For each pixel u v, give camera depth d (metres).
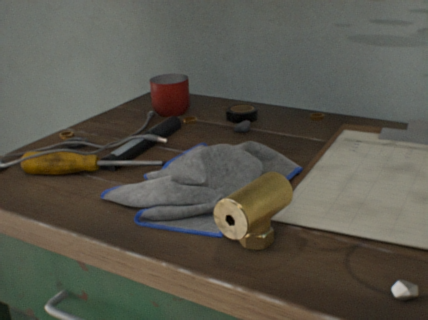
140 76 1.206
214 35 1.074
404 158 0.786
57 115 1.391
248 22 1.026
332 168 0.770
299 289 0.539
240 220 0.564
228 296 0.557
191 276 0.575
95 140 0.924
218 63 1.091
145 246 0.624
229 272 0.571
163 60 1.159
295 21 0.977
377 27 0.907
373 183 0.723
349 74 0.959
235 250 0.606
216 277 0.564
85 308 0.714
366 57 0.933
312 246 0.605
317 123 0.939
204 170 0.706
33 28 1.329
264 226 0.598
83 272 0.690
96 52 1.250
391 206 0.667
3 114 1.505
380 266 0.566
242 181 0.708
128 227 0.663
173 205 0.680
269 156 0.788
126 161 0.791
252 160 0.726
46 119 1.418
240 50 1.055
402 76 0.913
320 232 0.630
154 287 0.612
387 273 0.555
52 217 0.695
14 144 1.525
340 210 0.665
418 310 0.502
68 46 1.289
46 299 0.755
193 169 0.709
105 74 1.258
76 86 1.320
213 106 1.049
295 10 0.970
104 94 1.281
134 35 1.176
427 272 0.553
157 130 0.900
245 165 0.722
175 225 0.655
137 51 1.187
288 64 1.013
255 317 0.547
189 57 1.122
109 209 0.706
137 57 1.192
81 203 0.725
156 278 0.604
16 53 1.392
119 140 0.904
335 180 0.737
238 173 0.718
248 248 0.605
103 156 0.861
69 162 0.794
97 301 0.695
